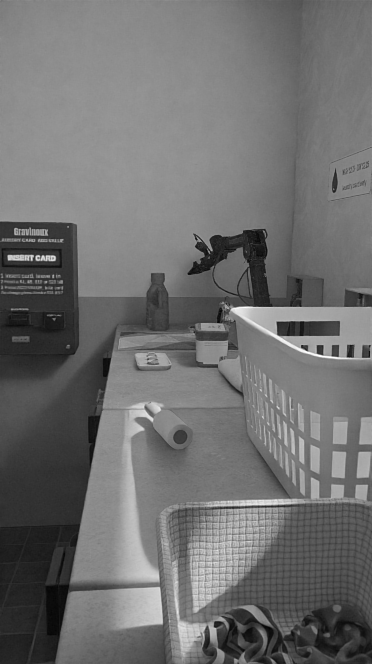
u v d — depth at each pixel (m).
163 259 2.707
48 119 2.552
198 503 0.586
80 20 2.498
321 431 0.749
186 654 0.538
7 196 2.589
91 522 0.801
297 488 0.844
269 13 2.571
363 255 1.902
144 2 2.512
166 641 0.388
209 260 2.540
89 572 0.681
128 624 0.590
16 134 2.549
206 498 0.882
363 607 0.589
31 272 2.451
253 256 2.220
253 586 0.594
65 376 2.753
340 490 0.906
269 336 0.869
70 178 2.604
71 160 2.591
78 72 2.532
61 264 2.456
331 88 2.207
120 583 0.668
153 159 2.626
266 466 1.011
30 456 2.802
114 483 0.931
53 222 2.430
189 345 2.164
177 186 2.657
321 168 2.324
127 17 2.515
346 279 2.053
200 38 2.560
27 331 2.491
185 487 0.920
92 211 2.638
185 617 0.585
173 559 0.574
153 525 0.796
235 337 2.366
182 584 0.584
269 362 0.919
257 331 0.934
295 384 0.792
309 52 2.481
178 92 2.589
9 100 2.523
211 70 2.587
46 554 2.605
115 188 2.631
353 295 1.837
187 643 0.552
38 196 2.603
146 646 0.558
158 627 0.586
